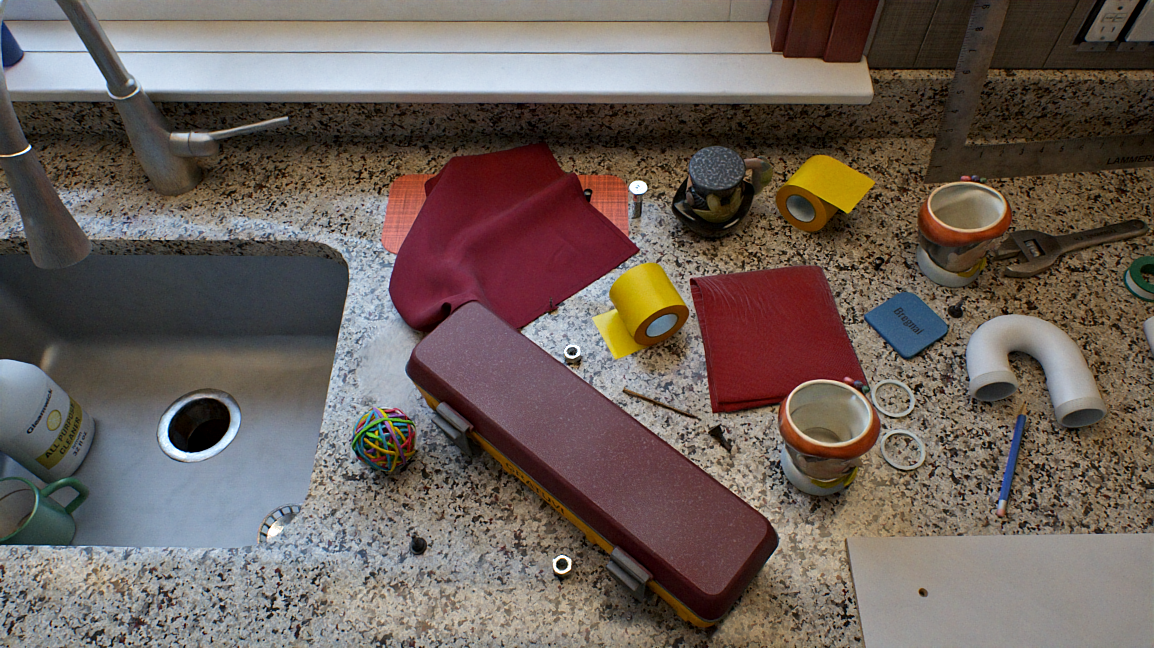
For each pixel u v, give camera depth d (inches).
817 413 35.03
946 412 36.66
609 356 38.27
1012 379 35.59
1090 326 38.85
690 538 30.40
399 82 40.65
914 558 33.13
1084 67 41.59
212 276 44.58
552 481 32.01
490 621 32.28
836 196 39.51
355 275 40.72
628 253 41.12
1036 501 34.54
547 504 34.67
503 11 42.37
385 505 34.72
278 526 43.83
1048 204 42.60
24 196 31.17
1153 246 41.18
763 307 39.24
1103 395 37.01
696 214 40.45
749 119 44.04
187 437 48.99
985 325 37.38
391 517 34.45
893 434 36.12
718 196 38.94
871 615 32.02
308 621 32.34
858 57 40.75
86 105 43.93
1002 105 43.00
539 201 41.77
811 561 33.36
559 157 44.55
